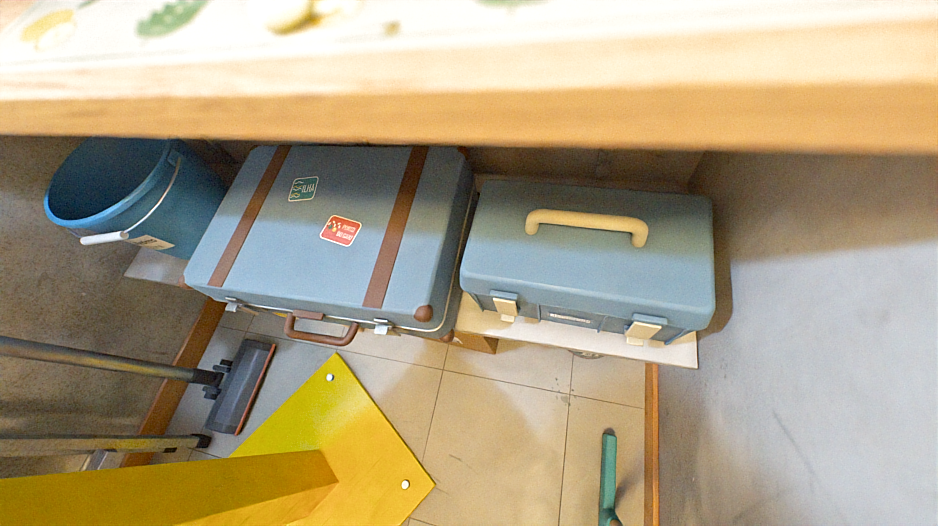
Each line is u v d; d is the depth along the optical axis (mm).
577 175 751
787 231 367
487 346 818
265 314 1097
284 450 896
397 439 856
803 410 316
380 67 131
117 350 873
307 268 564
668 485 629
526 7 129
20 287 706
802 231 343
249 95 144
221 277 588
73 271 780
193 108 159
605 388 829
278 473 698
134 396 919
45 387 756
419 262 529
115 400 880
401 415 891
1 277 680
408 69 128
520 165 758
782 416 344
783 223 375
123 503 439
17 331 708
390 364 953
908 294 232
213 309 1093
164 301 966
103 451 746
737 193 486
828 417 287
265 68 146
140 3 198
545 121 125
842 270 289
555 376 861
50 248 741
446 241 552
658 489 675
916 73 89
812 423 304
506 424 836
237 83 145
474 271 506
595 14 120
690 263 453
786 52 99
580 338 598
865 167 277
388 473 828
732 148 516
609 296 456
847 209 291
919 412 217
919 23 95
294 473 736
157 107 164
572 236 500
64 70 181
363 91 130
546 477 776
